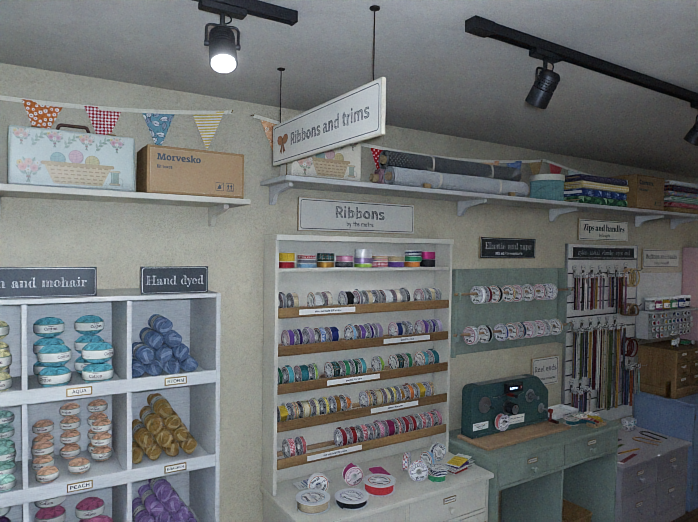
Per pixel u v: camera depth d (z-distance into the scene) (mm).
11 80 1924
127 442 1829
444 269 2881
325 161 2371
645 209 3658
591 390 3800
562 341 3539
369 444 2644
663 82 2002
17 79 1934
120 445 1945
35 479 1807
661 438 3797
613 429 3195
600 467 3334
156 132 2176
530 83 2070
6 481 1695
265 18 1447
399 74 1992
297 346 2419
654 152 3439
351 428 2638
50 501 1909
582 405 3704
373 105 1430
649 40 1620
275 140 1969
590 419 3273
